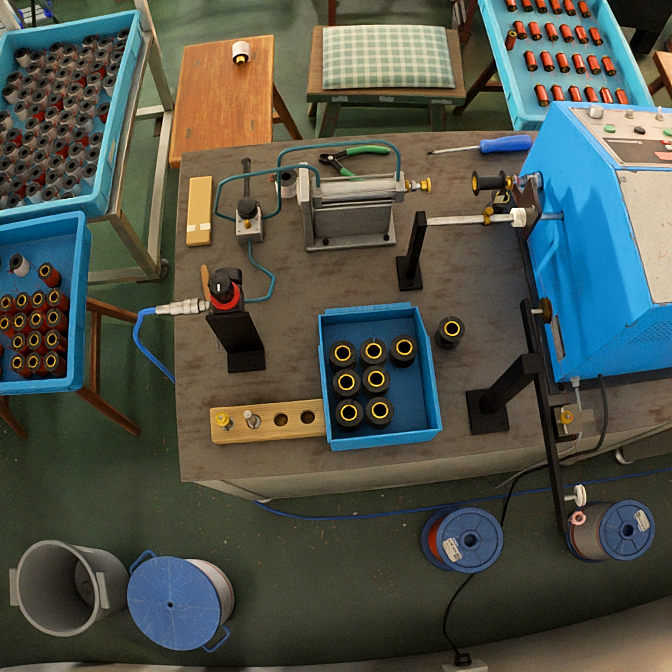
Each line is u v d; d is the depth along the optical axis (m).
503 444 0.936
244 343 0.890
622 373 0.987
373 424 0.899
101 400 1.346
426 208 1.051
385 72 1.428
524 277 1.033
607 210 0.729
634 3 1.961
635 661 1.003
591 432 0.960
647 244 0.675
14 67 1.275
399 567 1.524
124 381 1.577
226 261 0.973
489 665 1.228
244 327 0.825
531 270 1.032
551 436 0.691
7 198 1.154
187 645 1.137
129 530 1.446
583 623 1.500
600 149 0.740
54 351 1.021
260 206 1.013
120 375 1.581
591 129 0.782
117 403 1.554
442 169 1.082
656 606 1.477
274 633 1.417
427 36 1.489
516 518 1.604
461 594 1.519
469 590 1.525
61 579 1.286
